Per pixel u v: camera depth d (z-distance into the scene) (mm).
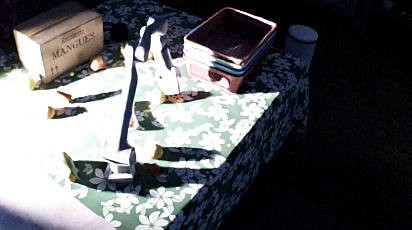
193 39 1717
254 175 1938
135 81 1222
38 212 1131
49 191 1203
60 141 1381
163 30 1387
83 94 1602
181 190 1280
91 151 1364
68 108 1525
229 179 1529
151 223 1166
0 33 3160
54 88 1612
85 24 1660
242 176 1692
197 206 1305
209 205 1409
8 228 1061
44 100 1545
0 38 3192
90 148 1374
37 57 1549
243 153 1557
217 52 1582
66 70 1696
